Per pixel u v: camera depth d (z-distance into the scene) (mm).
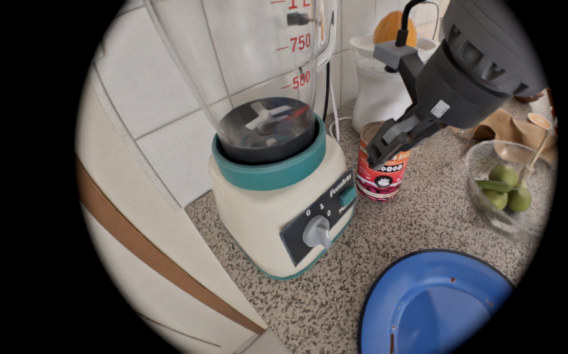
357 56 555
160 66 246
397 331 202
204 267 449
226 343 712
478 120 168
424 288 233
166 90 263
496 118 449
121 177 260
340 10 439
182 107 288
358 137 481
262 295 244
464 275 231
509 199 292
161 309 416
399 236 293
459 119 169
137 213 295
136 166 272
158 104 262
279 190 198
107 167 241
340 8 436
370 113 427
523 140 387
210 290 495
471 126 177
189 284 425
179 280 399
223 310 563
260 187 195
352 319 219
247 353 804
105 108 213
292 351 198
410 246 280
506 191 276
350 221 318
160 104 264
